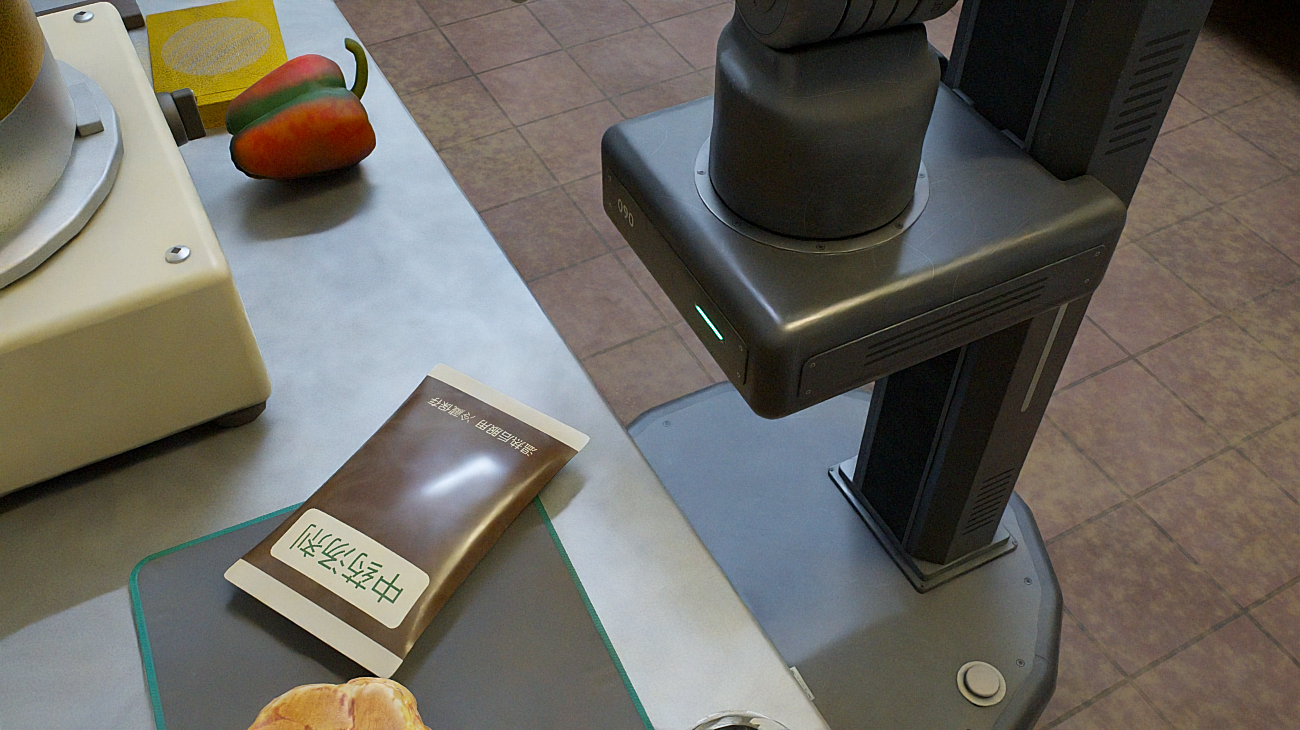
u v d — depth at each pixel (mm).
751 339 721
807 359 722
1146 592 1488
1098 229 784
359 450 573
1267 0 2494
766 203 746
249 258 702
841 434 1344
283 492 583
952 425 1049
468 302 677
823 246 753
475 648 519
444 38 2376
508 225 1975
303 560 529
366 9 2451
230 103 716
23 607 537
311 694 473
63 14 685
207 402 584
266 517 567
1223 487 1603
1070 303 941
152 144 599
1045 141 812
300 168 714
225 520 571
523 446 575
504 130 2161
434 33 2388
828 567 1221
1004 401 1006
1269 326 1818
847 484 1284
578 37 2381
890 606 1189
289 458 598
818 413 1366
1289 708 1380
